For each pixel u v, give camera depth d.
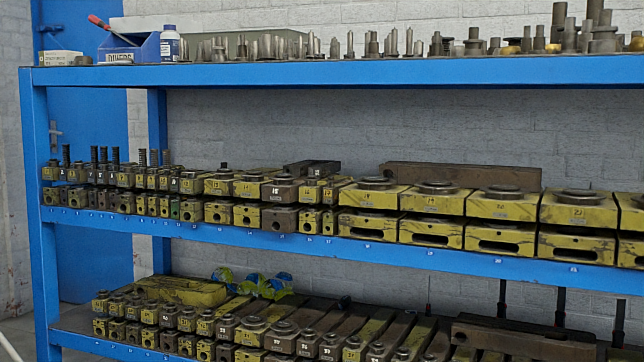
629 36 1.795
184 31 2.245
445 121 2.054
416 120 2.094
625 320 1.902
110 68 1.749
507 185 1.385
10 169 3.200
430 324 1.721
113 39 2.218
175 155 2.549
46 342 2.012
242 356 1.679
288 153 2.320
